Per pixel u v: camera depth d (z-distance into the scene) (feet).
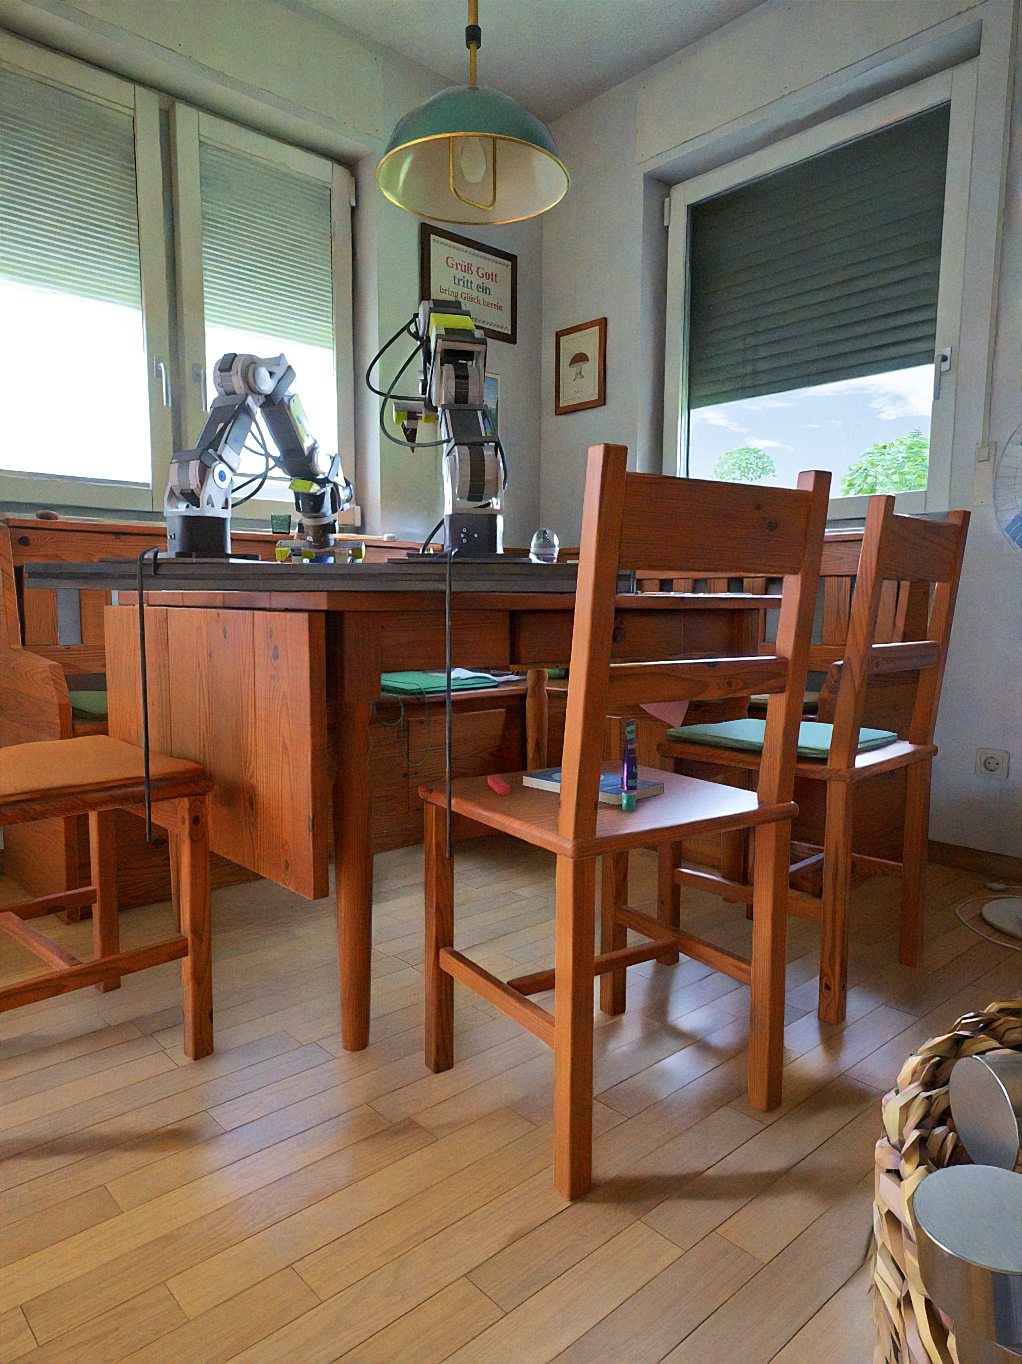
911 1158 1.086
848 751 4.920
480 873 7.835
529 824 3.688
